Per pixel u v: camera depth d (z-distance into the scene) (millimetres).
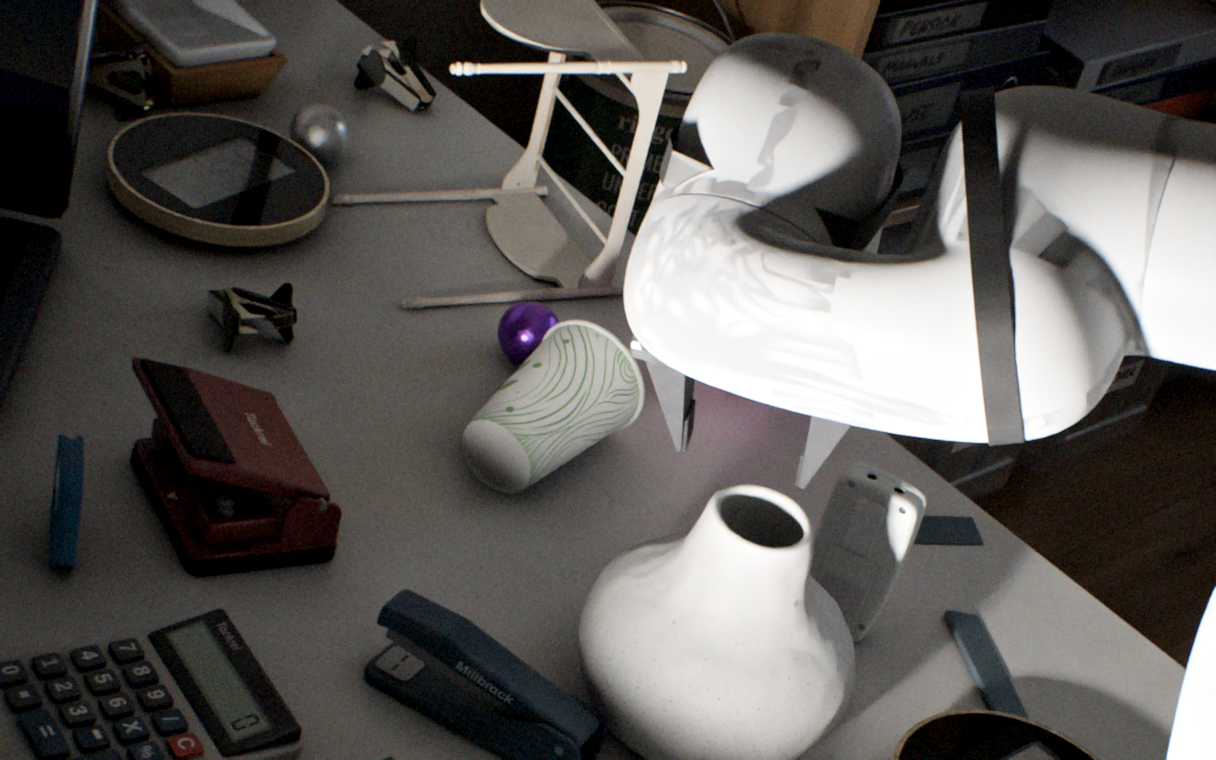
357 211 1658
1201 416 3269
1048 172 758
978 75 2433
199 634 1251
